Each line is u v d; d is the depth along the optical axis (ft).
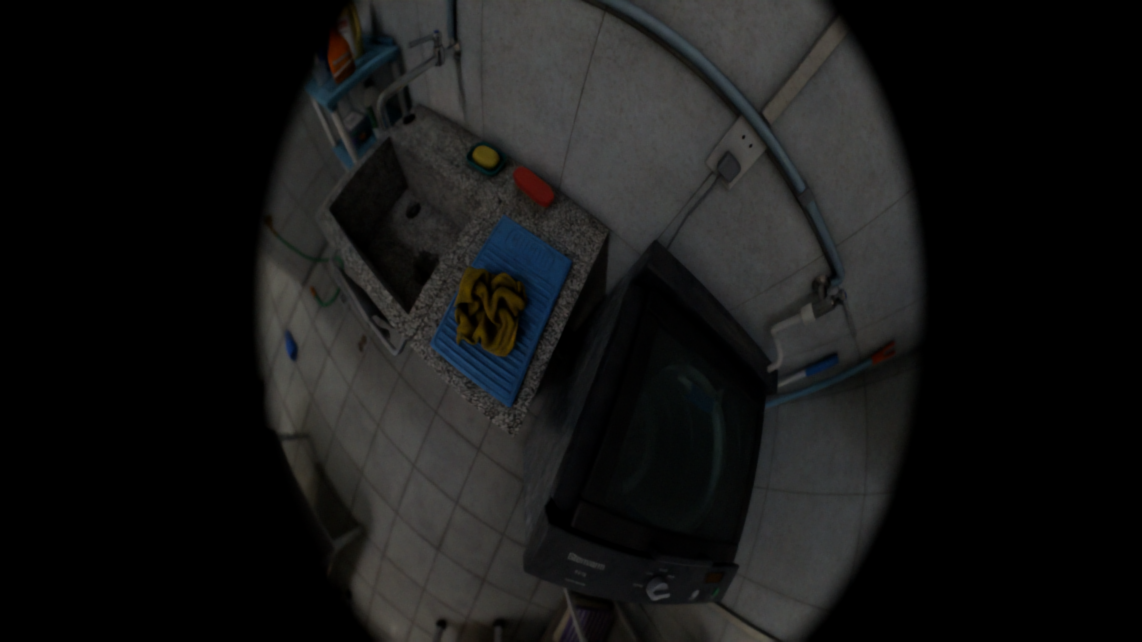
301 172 1.437
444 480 2.795
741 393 1.525
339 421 2.158
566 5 0.778
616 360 1.314
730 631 1.042
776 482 1.741
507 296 1.312
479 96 1.446
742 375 1.552
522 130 1.584
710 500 1.476
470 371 1.243
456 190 1.673
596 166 1.566
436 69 1.301
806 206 0.841
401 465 2.547
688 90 0.897
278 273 1.763
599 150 1.454
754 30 0.499
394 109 1.863
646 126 1.173
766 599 0.987
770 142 0.775
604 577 0.854
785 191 0.928
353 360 2.604
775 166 0.882
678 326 1.438
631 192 1.591
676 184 1.355
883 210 0.468
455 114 1.677
